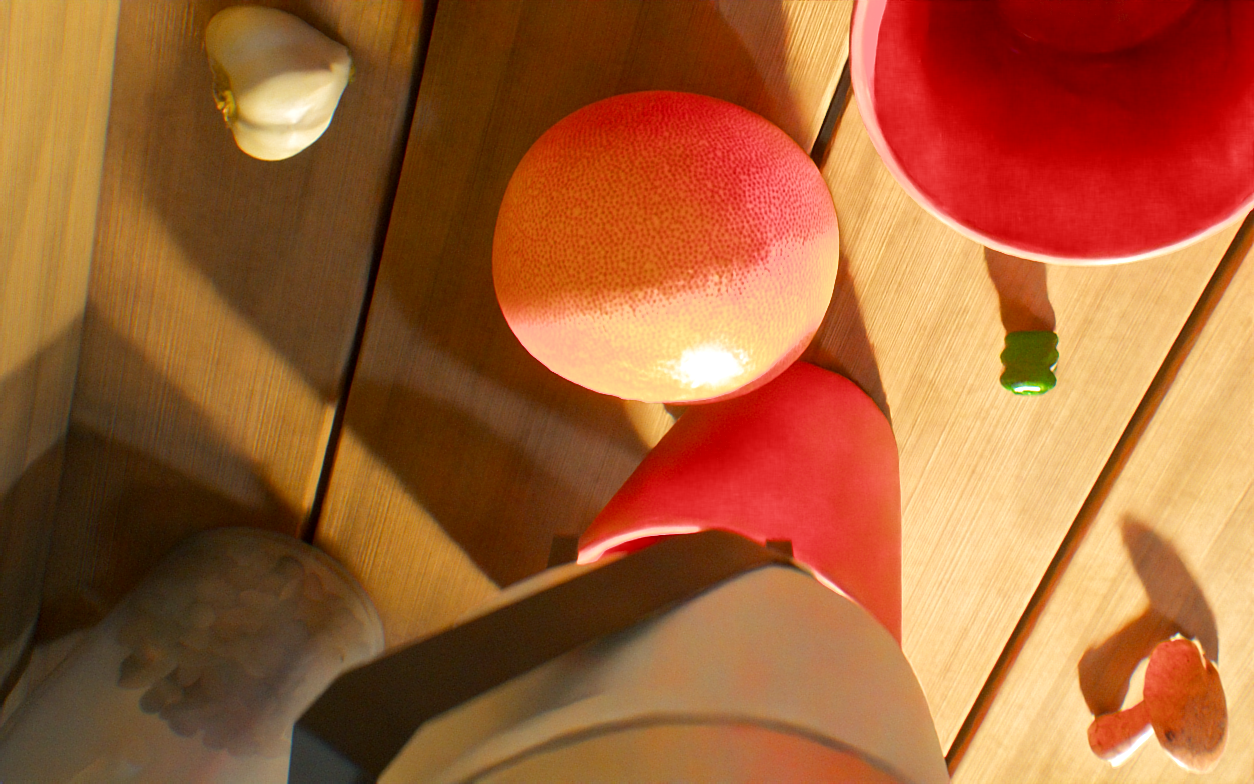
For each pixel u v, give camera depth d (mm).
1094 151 332
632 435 472
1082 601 466
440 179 440
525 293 338
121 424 509
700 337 331
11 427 471
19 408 471
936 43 336
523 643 146
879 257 423
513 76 419
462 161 436
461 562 511
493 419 479
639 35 405
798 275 346
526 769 121
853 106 403
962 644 484
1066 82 362
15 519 501
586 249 328
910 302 428
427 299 462
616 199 330
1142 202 308
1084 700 485
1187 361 420
